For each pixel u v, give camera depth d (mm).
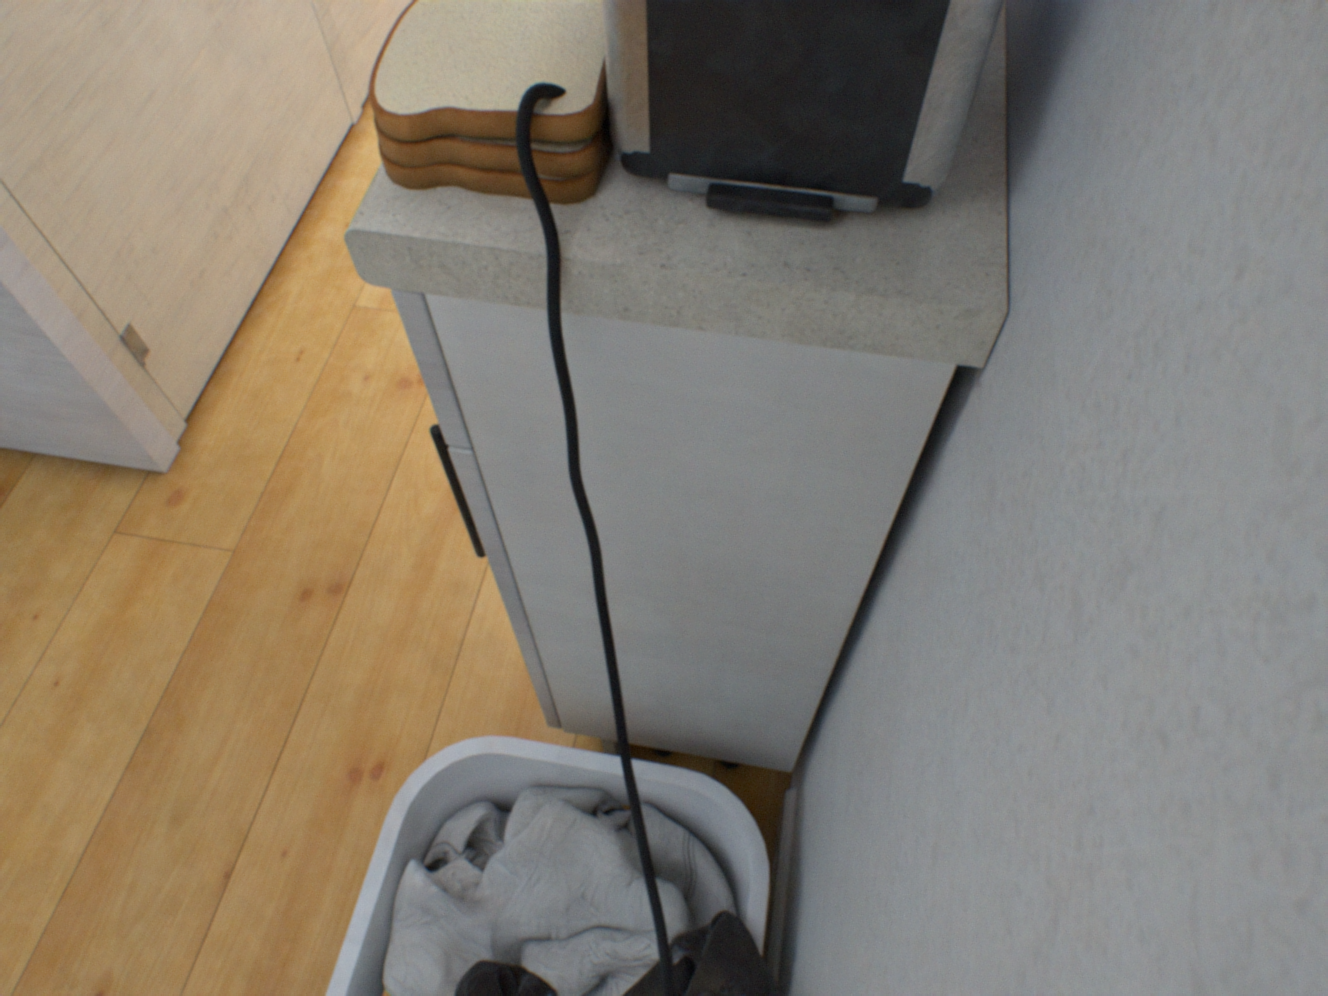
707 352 471
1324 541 163
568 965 845
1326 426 168
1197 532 209
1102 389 283
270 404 1531
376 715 1252
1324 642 159
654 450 555
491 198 453
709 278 427
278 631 1318
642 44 387
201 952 1103
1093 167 327
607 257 432
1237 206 215
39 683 1279
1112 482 263
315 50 1726
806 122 403
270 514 1420
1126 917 216
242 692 1270
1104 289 295
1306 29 198
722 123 411
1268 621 176
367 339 1605
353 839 1168
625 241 437
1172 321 240
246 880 1144
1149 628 226
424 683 1276
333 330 1616
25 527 1409
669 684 889
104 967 1096
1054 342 340
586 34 450
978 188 455
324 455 1477
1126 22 317
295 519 1415
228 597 1346
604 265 432
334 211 1775
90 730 1244
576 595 753
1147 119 282
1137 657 230
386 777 1209
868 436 506
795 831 1047
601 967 832
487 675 1281
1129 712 230
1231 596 191
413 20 463
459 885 910
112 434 1381
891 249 434
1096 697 252
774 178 431
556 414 541
